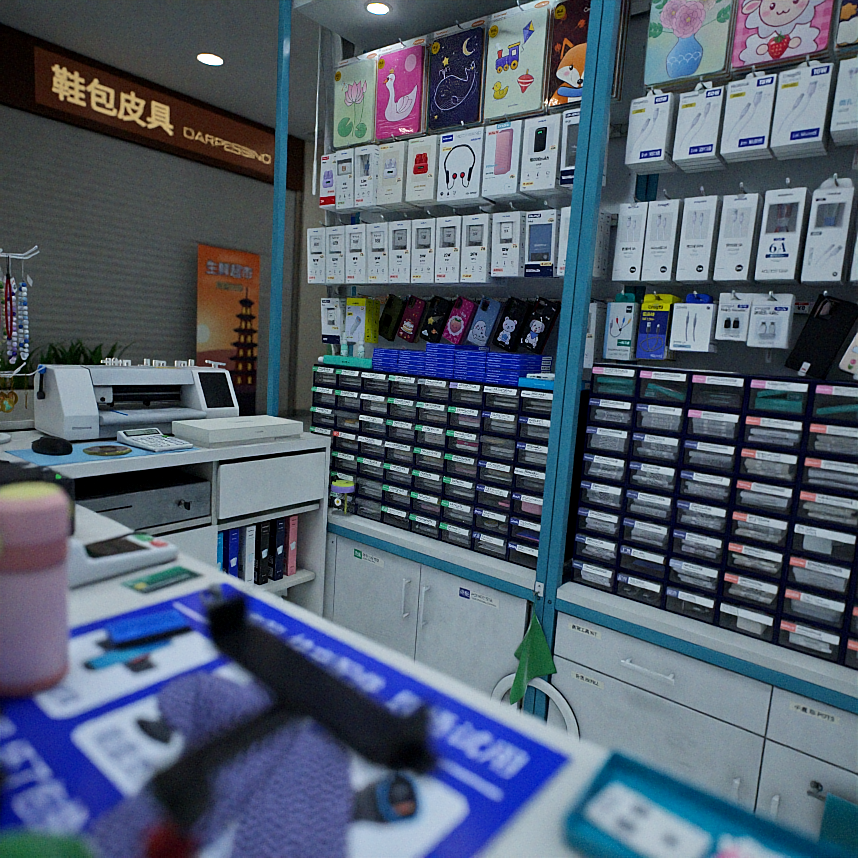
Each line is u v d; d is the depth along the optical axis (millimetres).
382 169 2009
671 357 1584
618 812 443
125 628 649
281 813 416
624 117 1766
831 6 1299
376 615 1969
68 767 453
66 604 555
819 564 1264
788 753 1276
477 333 1996
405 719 263
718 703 1353
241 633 357
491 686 1717
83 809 415
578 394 1511
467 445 1817
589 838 401
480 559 1735
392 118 2044
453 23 2073
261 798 429
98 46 5626
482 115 1875
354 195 2092
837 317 1343
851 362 1304
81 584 758
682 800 461
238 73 5989
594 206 1440
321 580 2039
